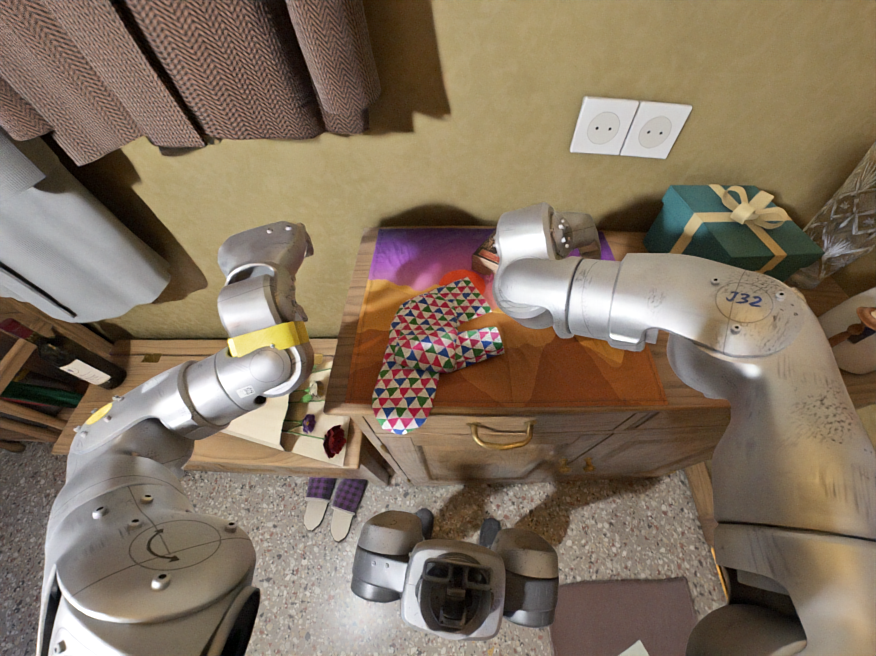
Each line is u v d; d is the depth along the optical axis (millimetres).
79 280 526
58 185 422
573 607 951
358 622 934
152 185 534
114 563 109
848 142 465
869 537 102
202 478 1152
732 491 137
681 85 415
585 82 418
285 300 256
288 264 297
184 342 943
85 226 474
